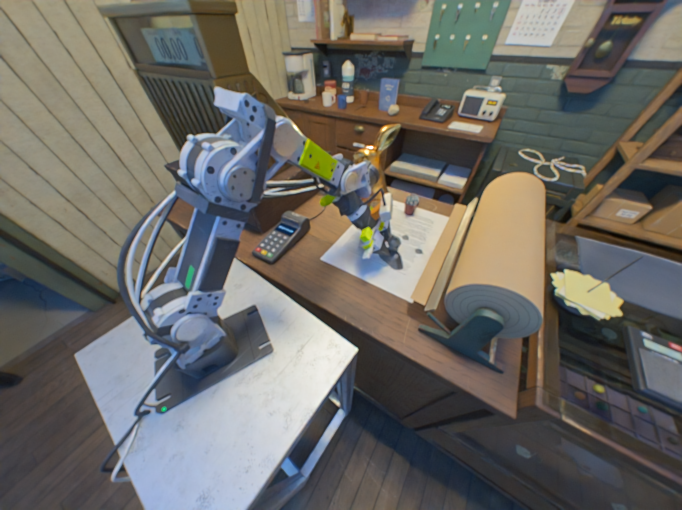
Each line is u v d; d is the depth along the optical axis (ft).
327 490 3.137
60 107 3.681
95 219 4.582
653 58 3.721
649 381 1.170
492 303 1.217
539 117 4.889
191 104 1.885
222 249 0.963
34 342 4.662
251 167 0.875
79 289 4.737
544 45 4.216
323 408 3.803
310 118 6.383
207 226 0.945
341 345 1.451
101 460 3.383
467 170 6.047
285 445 1.112
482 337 1.295
